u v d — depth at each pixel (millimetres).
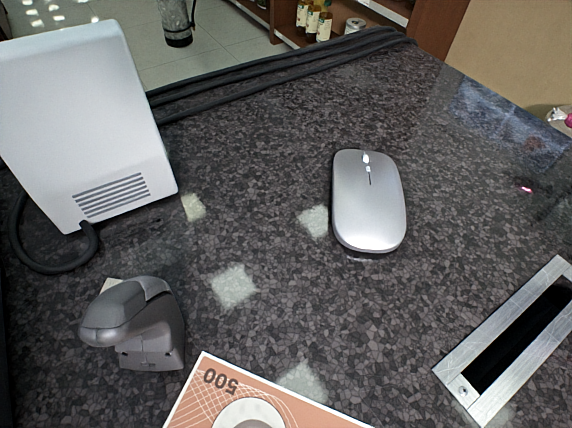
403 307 236
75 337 216
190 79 391
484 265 259
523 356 217
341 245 266
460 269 256
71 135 212
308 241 267
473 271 256
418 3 1273
